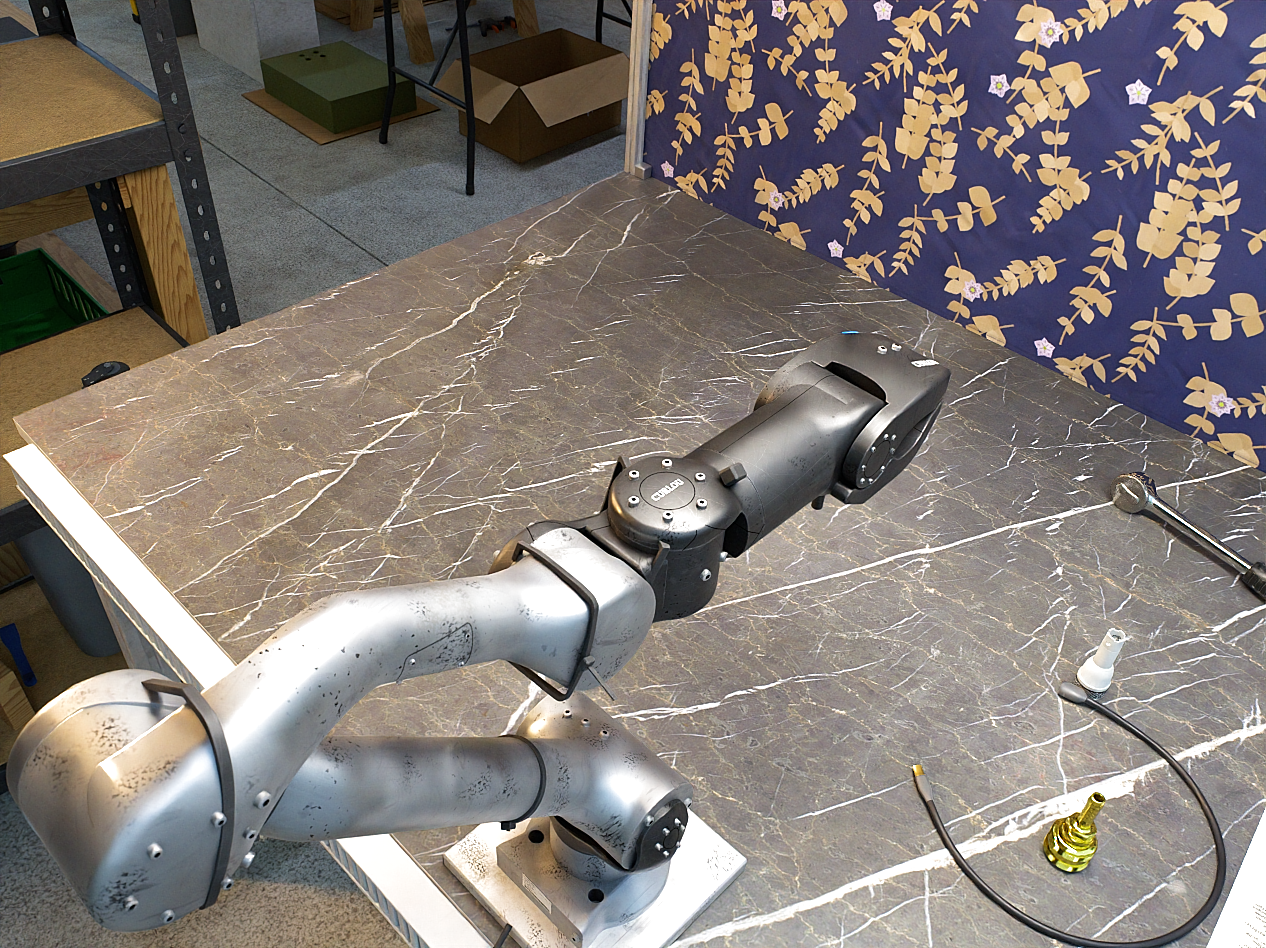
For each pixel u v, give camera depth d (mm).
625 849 645
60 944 1591
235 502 1037
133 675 400
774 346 1288
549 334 1282
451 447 1115
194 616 927
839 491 655
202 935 1612
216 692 382
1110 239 1159
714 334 1301
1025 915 755
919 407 665
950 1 1166
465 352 1245
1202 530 1043
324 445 1107
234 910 1643
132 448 1088
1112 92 1089
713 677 907
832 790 830
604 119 3843
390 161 3599
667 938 721
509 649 493
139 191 1897
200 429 1116
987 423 1195
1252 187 1037
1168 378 1183
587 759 642
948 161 1254
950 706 897
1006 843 803
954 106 1218
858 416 637
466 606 467
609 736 673
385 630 427
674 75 1493
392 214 3323
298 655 397
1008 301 1281
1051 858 789
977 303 1313
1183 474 1145
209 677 883
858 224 1385
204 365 1200
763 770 840
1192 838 815
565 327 1295
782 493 607
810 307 1359
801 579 999
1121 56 1068
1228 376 1135
